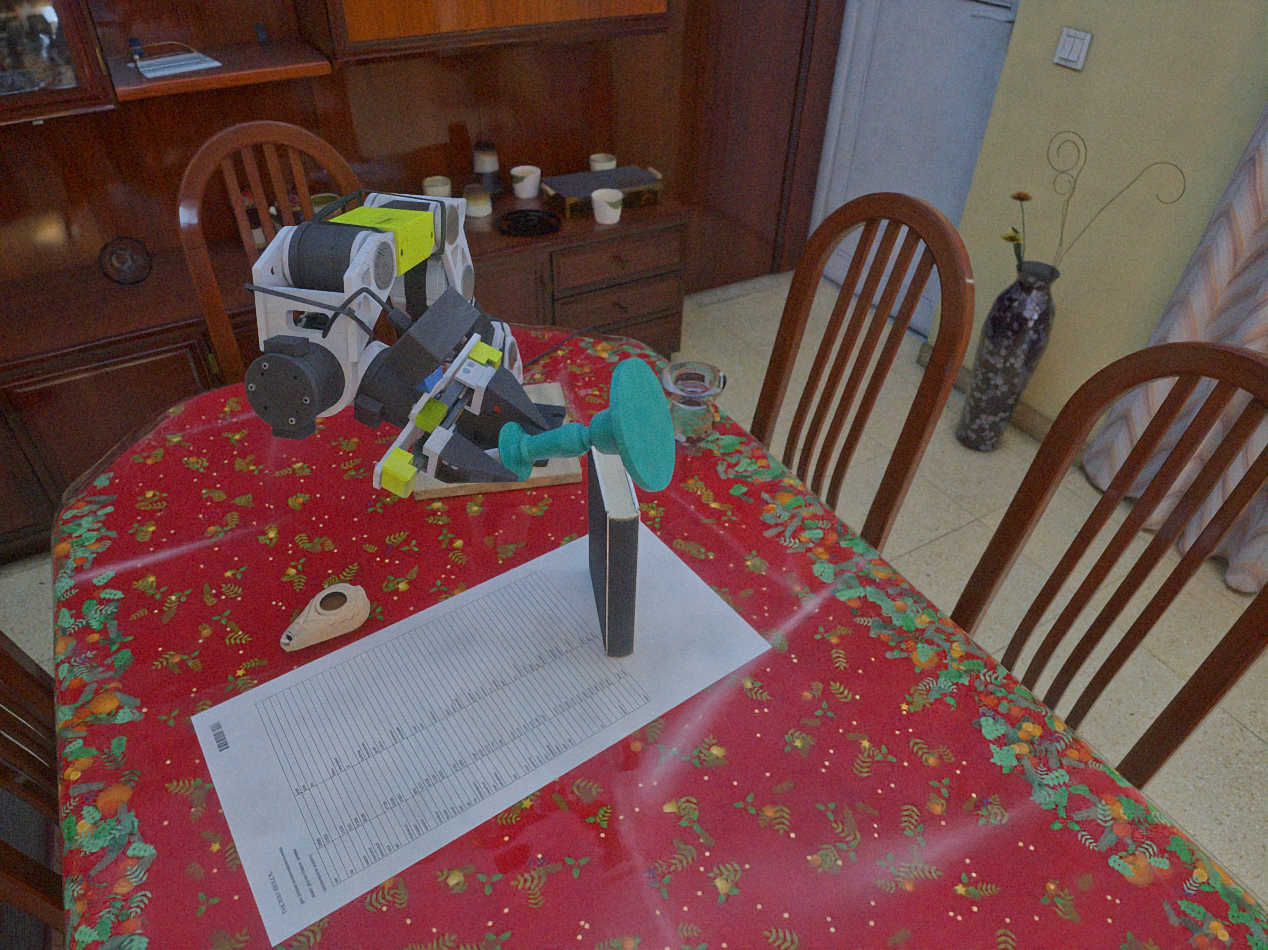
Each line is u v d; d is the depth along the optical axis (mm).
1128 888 659
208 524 978
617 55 2418
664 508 1018
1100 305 2131
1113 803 715
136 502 1004
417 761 741
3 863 719
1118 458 2146
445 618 872
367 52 1768
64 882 644
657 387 643
